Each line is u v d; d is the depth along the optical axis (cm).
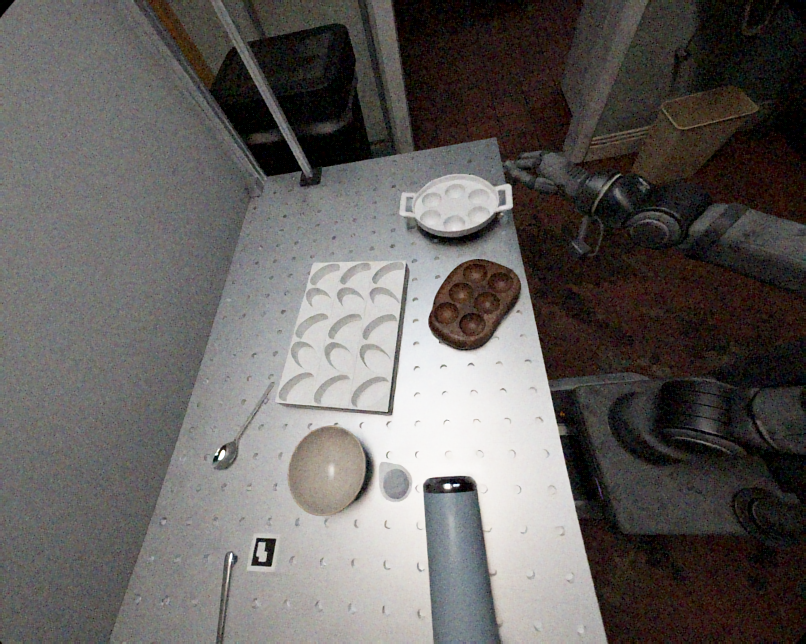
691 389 49.2
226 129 76.2
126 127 56.6
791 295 125.2
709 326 125.4
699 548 98.7
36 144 44.4
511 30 244.6
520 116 200.9
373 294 65.3
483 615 36.2
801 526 48.2
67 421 44.9
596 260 146.8
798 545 95.4
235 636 45.8
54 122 46.7
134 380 53.7
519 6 256.6
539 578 42.1
